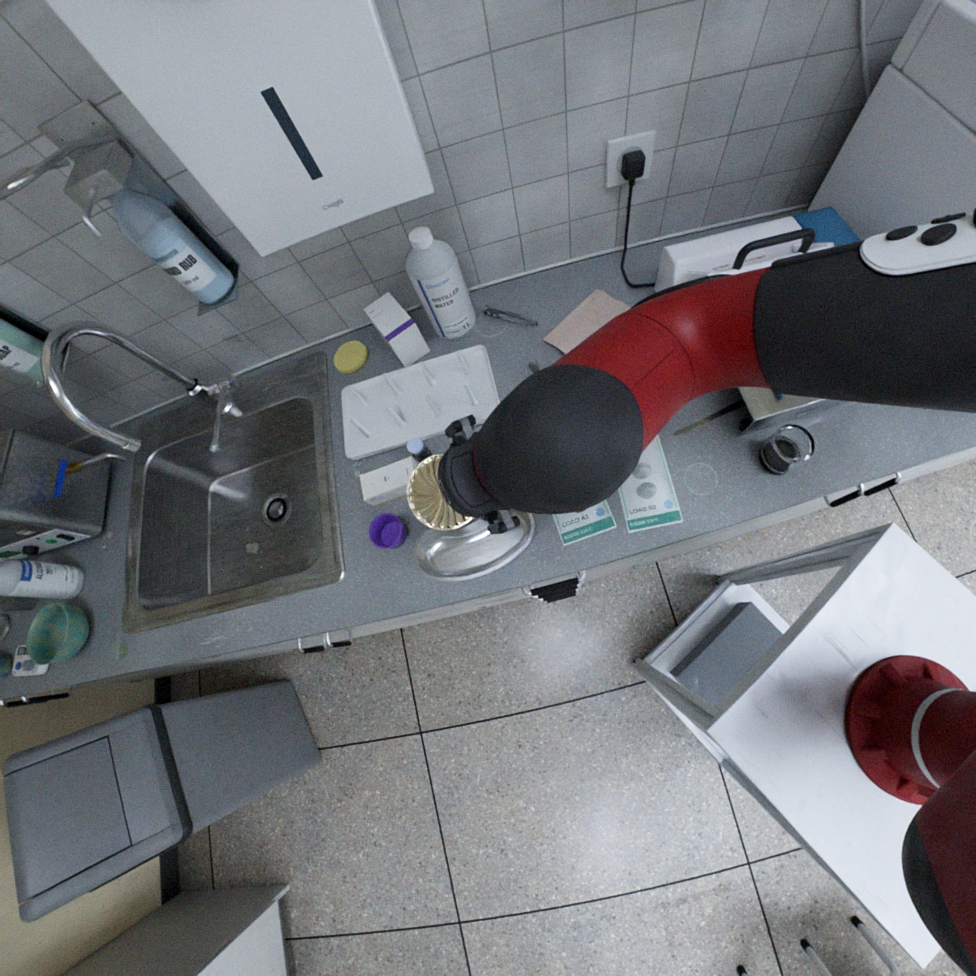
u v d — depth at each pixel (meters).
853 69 0.538
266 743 1.222
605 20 0.443
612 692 1.352
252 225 0.490
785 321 0.203
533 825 1.252
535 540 0.657
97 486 0.805
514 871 1.213
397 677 1.479
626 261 0.803
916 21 0.434
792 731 0.532
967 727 0.378
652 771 1.250
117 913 1.124
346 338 0.853
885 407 0.627
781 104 0.577
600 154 0.614
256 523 0.955
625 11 0.438
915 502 1.363
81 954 0.999
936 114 0.454
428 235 0.597
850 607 0.569
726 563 1.422
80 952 0.998
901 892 0.443
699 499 0.634
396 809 1.329
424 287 0.660
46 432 0.856
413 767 1.368
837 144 0.658
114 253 0.554
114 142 0.422
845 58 0.522
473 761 1.347
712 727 0.553
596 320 0.763
